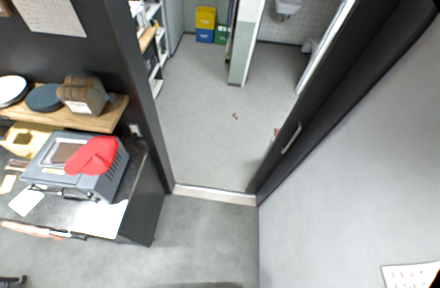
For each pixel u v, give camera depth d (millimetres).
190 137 2369
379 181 583
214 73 3128
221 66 3248
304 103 928
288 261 1104
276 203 1439
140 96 864
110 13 573
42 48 718
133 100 888
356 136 707
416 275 434
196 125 2482
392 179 542
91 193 843
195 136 2381
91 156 873
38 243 1638
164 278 1543
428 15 463
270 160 1408
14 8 603
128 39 689
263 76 3145
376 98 639
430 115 465
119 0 601
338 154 796
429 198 441
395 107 564
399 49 543
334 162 815
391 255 512
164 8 2691
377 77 628
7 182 1028
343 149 769
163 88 2862
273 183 1475
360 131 690
